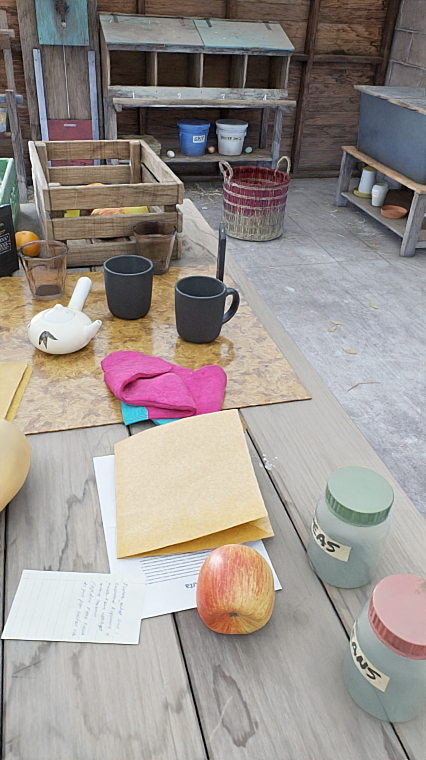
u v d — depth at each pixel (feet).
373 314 9.215
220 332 3.360
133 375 2.708
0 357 3.017
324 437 2.650
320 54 13.977
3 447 2.062
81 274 3.891
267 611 1.719
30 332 3.003
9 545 2.058
